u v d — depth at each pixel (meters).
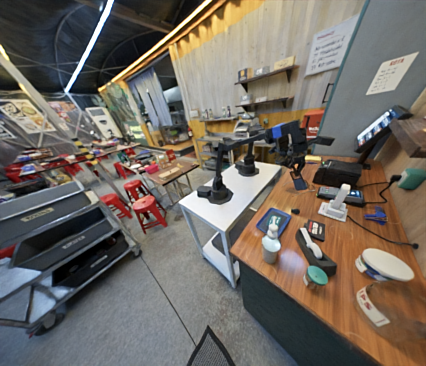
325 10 1.439
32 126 5.226
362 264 0.440
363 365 0.400
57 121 1.743
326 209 0.682
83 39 3.129
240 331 0.985
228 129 2.851
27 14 2.265
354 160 1.078
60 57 4.033
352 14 1.356
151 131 5.423
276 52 1.787
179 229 1.860
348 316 0.387
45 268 1.065
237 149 2.946
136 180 2.444
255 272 0.507
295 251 0.540
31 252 1.142
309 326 0.488
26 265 0.990
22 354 1.131
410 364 0.332
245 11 1.780
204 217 0.803
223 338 0.972
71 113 6.650
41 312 1.131
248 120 2.146
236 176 1.184
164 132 5.356
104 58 4.309
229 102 2.530
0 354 1.165
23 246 1.135
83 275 1.247
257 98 1.972
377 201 0.704
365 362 0.387
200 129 3.364
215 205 0.884
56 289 1.252
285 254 0.535
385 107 0.923
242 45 1.963
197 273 1.339
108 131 5.840
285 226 0.626
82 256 1.461
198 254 1.504
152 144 5.720
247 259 0.538
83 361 1.022
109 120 6.146
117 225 1.345
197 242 1.261
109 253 1.349
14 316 1.349
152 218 2.146
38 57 3.767
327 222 0.633
